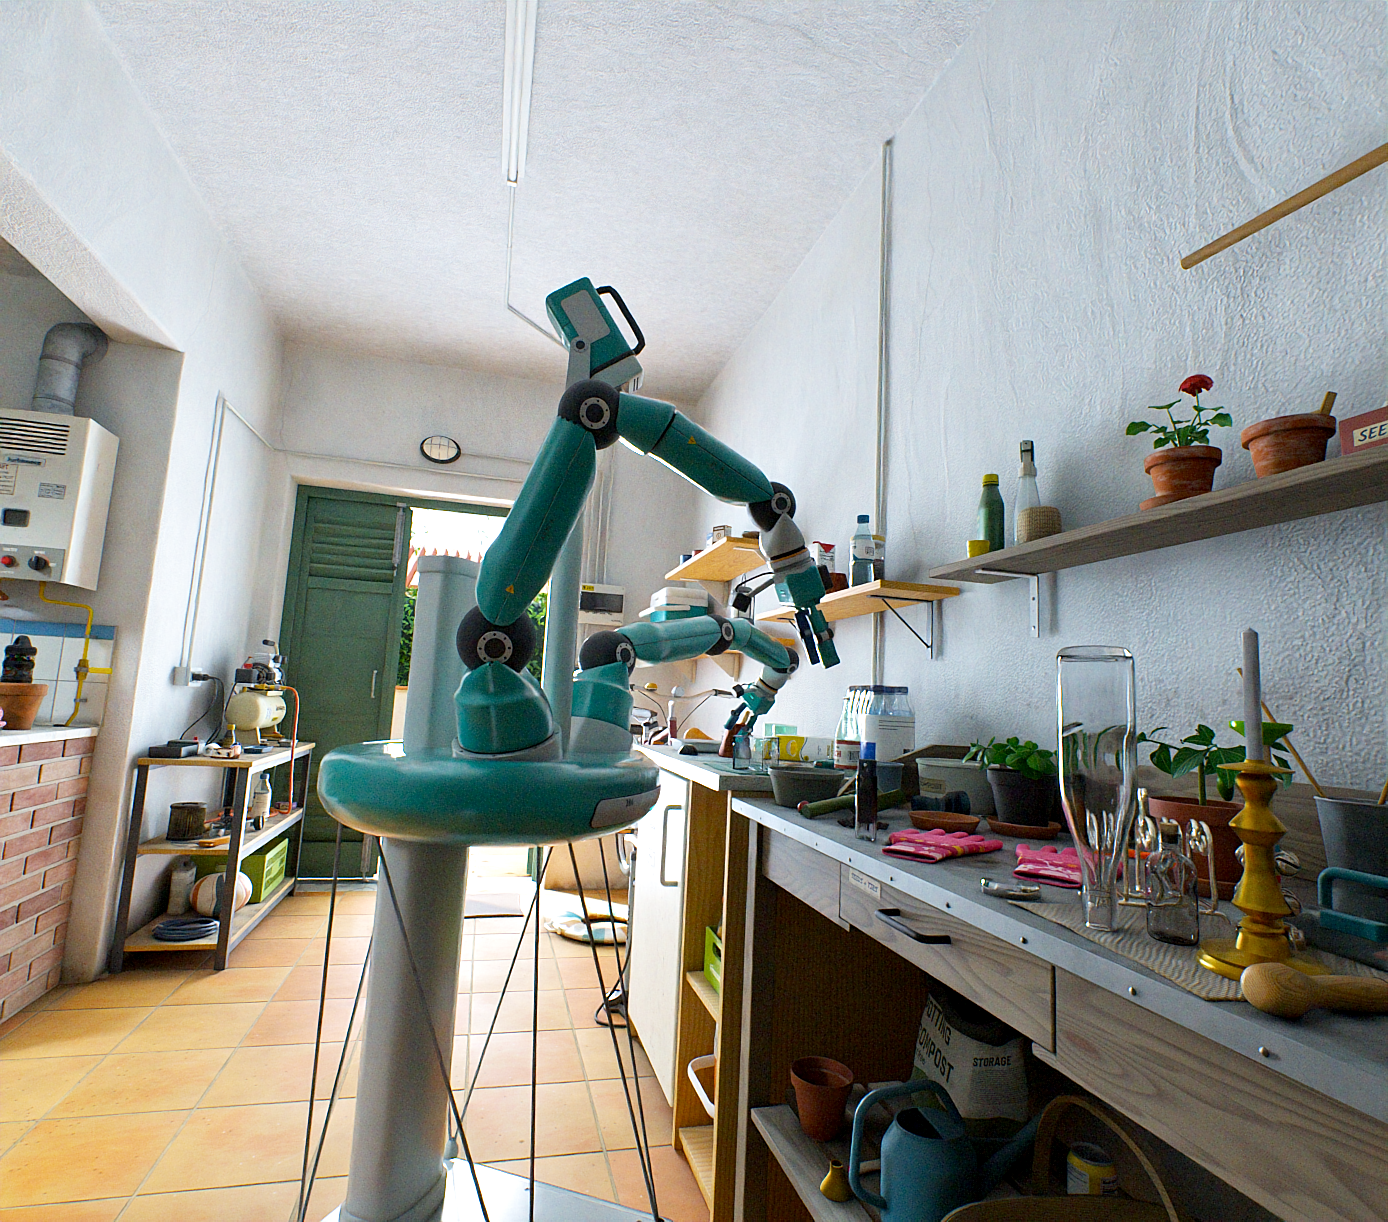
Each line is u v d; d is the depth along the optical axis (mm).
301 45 2116
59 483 2451
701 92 2204
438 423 4129
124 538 2670
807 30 1985
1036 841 1168
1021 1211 993
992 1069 1236
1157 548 1255
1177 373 1266
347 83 2241
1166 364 1289
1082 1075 666
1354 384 1000
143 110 2349
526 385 4275
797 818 1273
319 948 2929
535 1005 1002
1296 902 616
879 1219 1099
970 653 1749
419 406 4111
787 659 1809
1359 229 1010
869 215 2454
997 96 1829
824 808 1283
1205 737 837
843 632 2389
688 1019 1783
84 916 2514
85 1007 2307
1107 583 1372
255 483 3701
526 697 1000
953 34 1972
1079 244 1514
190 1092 1870
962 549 1811
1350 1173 463
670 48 2062
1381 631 945
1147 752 1262
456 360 4083
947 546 1873
